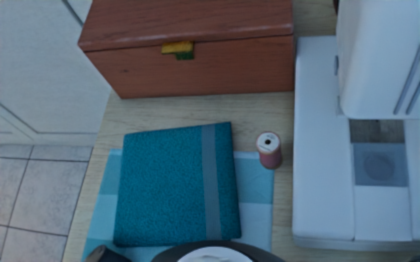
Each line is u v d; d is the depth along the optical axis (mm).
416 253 369
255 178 450
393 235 317
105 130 537
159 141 485
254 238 416
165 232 428
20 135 1382
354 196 342
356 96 247
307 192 350
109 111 552
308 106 394
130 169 476
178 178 453
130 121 535
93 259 394
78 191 1369
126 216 445
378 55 204
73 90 1027
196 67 466
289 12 393
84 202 487
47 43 836
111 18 452
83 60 871
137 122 531
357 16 200
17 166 1491
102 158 514
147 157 478
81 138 1331
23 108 1175
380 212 330
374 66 213
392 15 175
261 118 489
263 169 453
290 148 459
